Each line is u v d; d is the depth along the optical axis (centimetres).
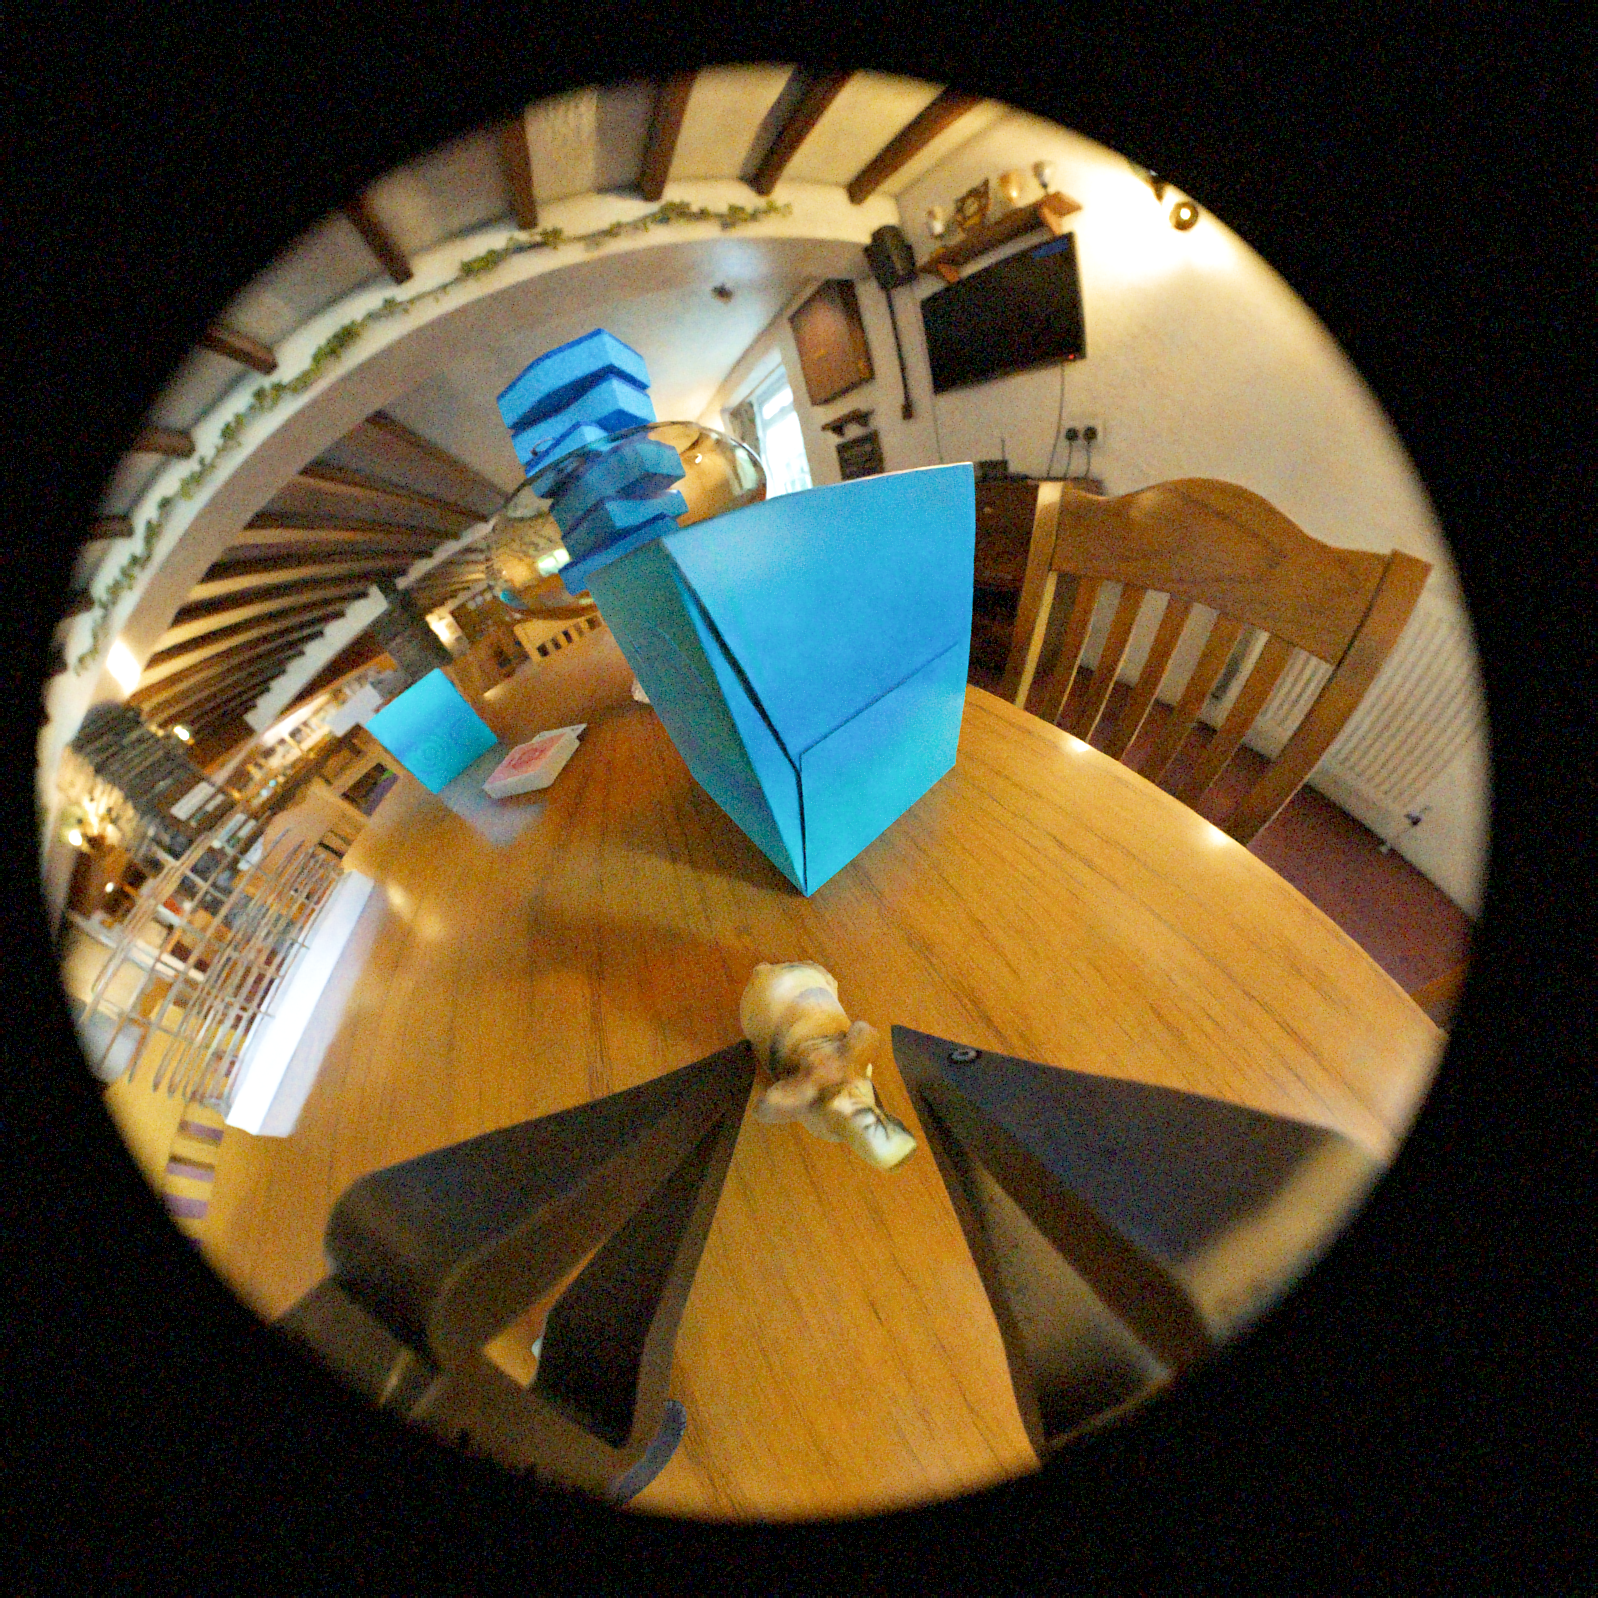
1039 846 11.5
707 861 16.0
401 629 315.8
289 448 41.9
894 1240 5.2
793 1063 6.3
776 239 53.7
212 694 132.0
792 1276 5.0
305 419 38.0
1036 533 29.4
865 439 156.7
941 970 9.9
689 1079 5.3
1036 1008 8.1
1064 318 44.4
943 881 12.0
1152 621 88.2
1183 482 14.4
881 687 9.2
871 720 9.6
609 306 87.0
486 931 16.8
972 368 80.7
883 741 10.5
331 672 406.0
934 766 14.1
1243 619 15.0
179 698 88.8
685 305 104.0
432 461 141.0
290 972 17.3
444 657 377.1
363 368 38.5
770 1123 8.1
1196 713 21.9
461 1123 9.2
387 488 126.5
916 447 135.6
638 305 93.3
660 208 36.0
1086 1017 7.3
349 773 126.0
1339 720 9.7
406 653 334.1
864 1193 6.2
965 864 12.1
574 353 12.2
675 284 69.2
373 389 48.5
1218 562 15.0
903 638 8.7
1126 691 107.1
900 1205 5.8
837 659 7.7
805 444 202.1
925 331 81.6
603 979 13.0
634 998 12.1
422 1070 11.1
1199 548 16.0
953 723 13.1
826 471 204.1
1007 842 12.1
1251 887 6.9
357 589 239.7
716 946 12.8
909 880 12.4
